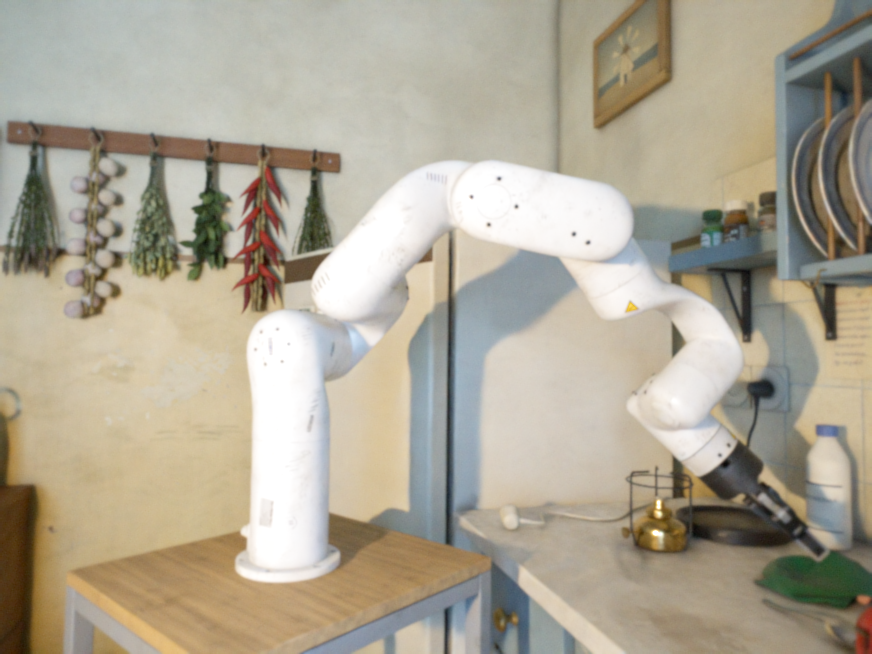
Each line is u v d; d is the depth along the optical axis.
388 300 0.746
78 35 1.709
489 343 1.231
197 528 1.730
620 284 0.699
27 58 1.673
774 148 1.185
